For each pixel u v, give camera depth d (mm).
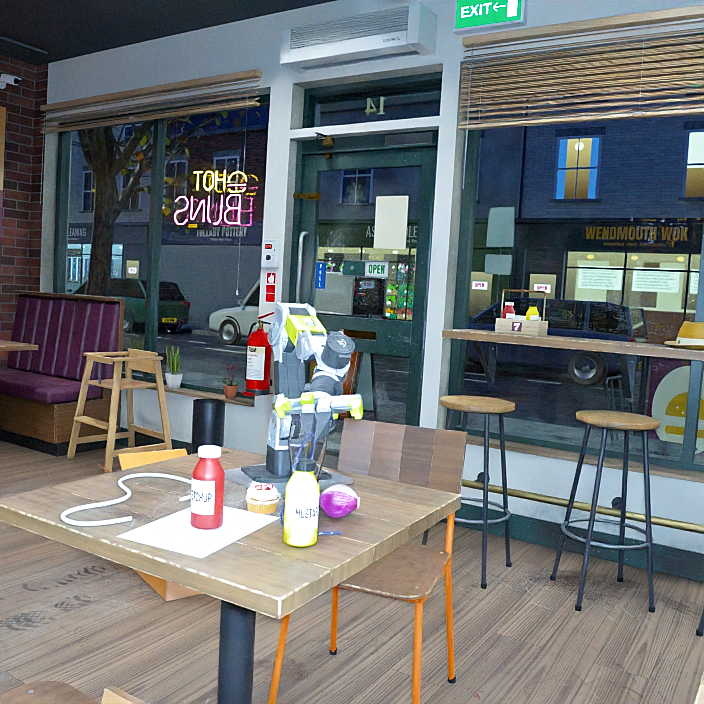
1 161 5427
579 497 3417
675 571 3178
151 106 4972
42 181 5589
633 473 3279
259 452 4477
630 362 3265
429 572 1908
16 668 2094
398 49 3696
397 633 2493
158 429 4961
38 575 2781
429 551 2070
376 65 3936
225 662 1465
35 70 5591
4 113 5407
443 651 2379
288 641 2388
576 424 8043
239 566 1105
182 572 1089
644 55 3164
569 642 2488
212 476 1253
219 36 4547
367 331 4197
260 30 4366
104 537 1191
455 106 3693
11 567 2838
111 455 4372
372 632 2490
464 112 3764
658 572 3213
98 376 4526
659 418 4850
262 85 4370
